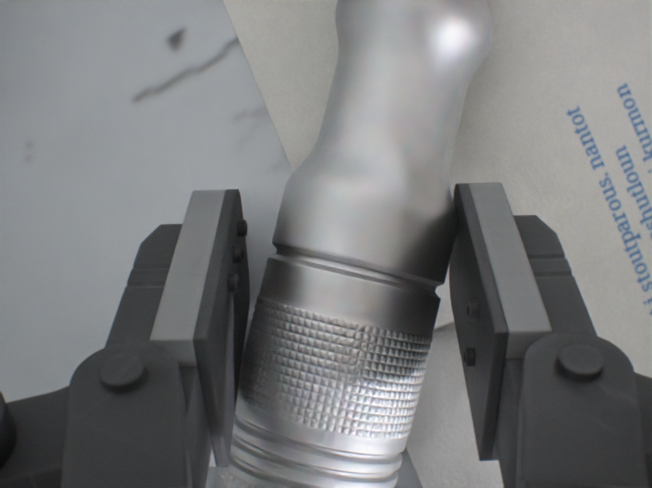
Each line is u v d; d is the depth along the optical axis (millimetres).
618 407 78
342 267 108
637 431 75
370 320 107
